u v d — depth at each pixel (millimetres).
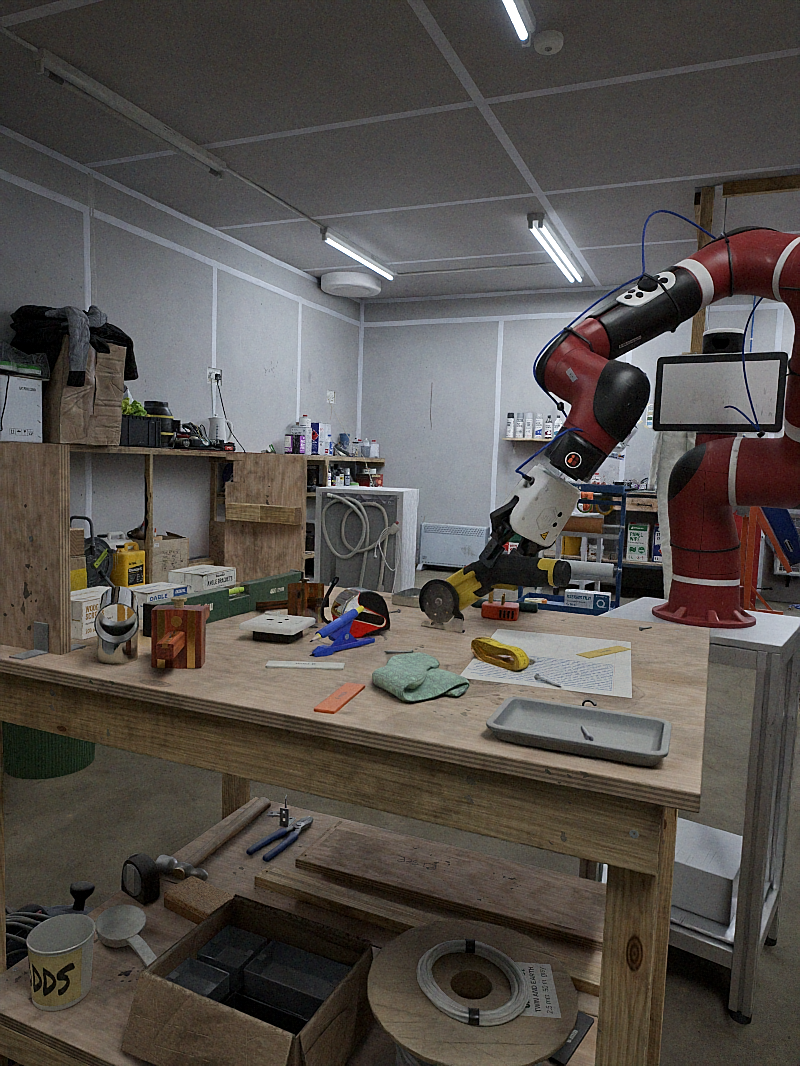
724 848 1615
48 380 3784
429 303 7315
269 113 3554
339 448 6923
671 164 3976
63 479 952
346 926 1219
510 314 7008
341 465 7445
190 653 925
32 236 3999
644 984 680
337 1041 925
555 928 1205
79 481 4409
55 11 2788
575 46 2897
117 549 4396
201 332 5332
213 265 5401
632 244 5406
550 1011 841
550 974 902
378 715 781
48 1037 972
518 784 693
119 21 2839
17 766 2391
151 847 2004
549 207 4698
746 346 6246
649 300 1189
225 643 1058
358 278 6499
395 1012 831
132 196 4636
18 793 2290
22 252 3949
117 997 1042
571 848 678
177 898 1233
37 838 2029
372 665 972
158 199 4815
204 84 3299
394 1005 842
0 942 1077
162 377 4996
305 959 1059
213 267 5403
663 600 1790
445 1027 812
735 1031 1418
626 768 666
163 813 2196
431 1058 769
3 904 1077
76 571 3923
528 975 899
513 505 1104
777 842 1654
